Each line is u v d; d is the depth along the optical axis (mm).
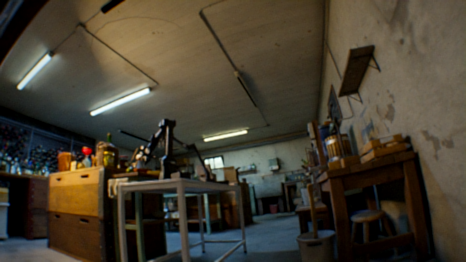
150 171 1694
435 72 602
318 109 4542
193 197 3901
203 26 2047
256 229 3076
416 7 586
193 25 2015
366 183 942
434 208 707
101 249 1282
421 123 786
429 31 562
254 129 5453
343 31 1607
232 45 2385
